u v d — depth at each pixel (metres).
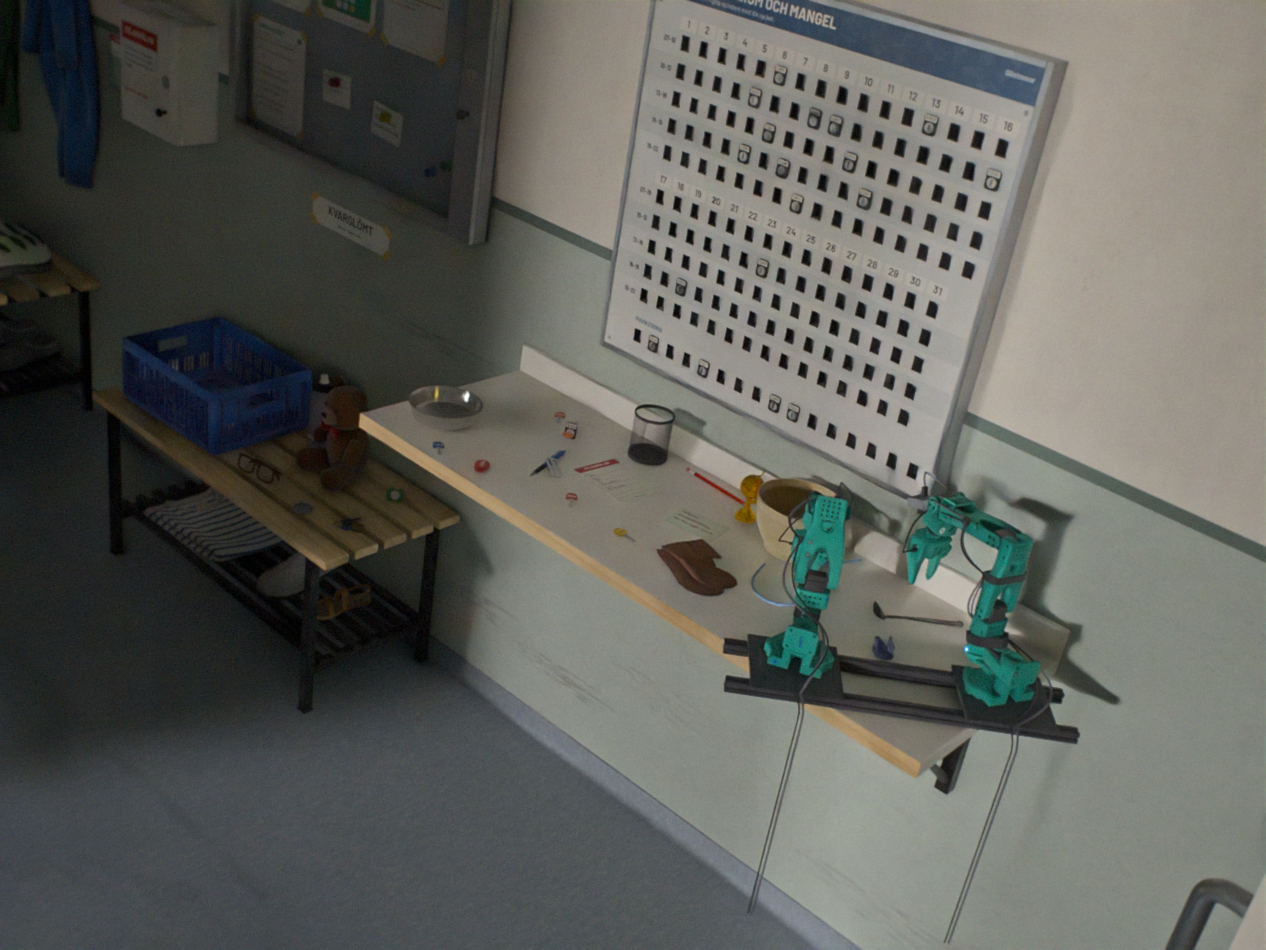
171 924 2.759
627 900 3.006
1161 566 2.242
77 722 3.231
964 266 2.294
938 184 2.282
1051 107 2.153
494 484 2.642
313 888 2.898
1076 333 2.237
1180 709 2.284
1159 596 2.258
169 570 3.824
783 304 2.553
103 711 3.278
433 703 3.494
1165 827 2.358
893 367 2.430
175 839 2.959
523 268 3.053
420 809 3.153
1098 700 2.381
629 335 2.831
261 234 3.688
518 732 3.446
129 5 3.617
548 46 2.836
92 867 2.856
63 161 4.161
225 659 3.520
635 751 3.220
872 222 2.383
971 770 2.597
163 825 2.989
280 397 3.547
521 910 2.934
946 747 2.149
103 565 3.796
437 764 3.296
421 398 2.865
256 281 3.761
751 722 2.946
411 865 2.998
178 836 2.967
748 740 2.966
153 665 3.455
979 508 2.440
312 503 3.345
